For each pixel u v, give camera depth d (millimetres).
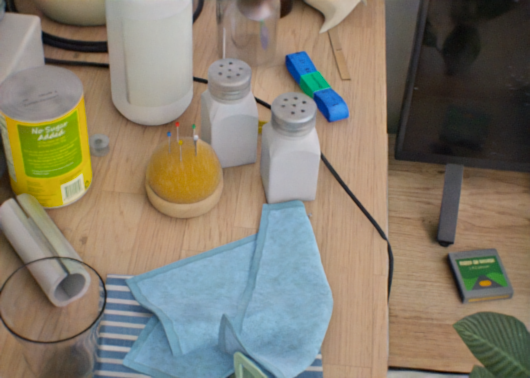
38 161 809
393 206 1242
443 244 1194
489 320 773
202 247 826
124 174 886
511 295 1134
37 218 790
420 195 1259
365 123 954
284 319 755
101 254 815
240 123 863
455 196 1206
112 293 782
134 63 876
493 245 1201
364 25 1076
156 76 886
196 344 735
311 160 835
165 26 851
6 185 868
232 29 1058
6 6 1060
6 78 817
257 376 665
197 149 841
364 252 831
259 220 852
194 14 1064
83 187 858
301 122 805
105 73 992
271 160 827
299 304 765
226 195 873
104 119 940
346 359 749
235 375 696
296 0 1105
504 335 775
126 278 795
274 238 831
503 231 1219
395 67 1302
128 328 758
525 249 1199
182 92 918
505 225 1227
